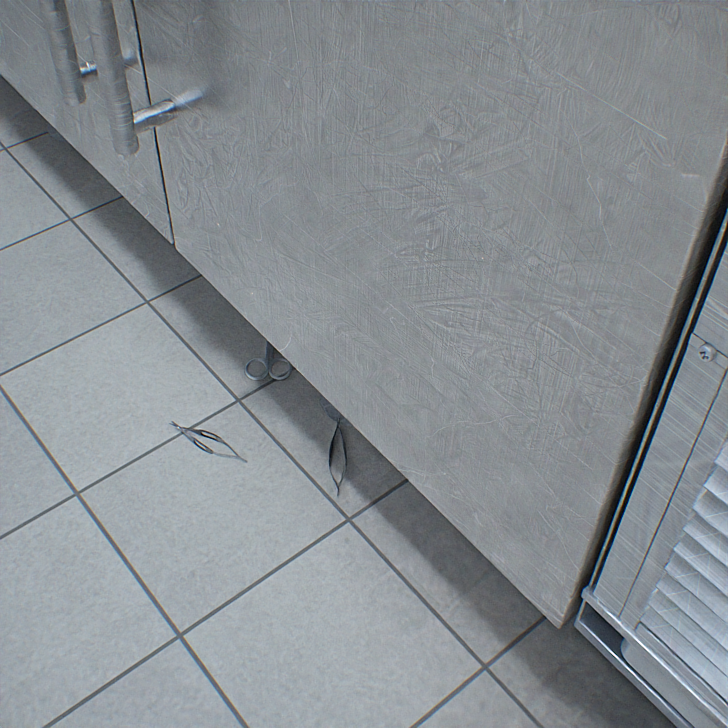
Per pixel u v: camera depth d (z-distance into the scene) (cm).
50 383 107.7
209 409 105.8
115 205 129.2
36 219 126.8
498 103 50.3
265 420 104.9
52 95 108.8
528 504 67.0
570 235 50.6
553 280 53.4
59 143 138.3
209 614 89.2
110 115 79.6
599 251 49.4
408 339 69.6
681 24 39.3
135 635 87.7
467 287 60.5
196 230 92.9
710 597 57.9
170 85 82.0
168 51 79.2
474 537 76.0
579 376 55.6
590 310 52.1
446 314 63.9
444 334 65.3
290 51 64.1
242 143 76.2
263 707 83.4
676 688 65.7
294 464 101.0
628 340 50.8
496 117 50.9
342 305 75.5
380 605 90.3
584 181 47.9
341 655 86.8
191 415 105.1
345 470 100.6
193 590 90.9
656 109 42.3
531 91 47.9
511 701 84.3
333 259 73.1
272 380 108.8
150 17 78.9
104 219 127.1
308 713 83.2
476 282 59.4
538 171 50.2
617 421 54.7
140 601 90.0
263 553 93.7
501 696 84.6
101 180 132.7
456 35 50.4
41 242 123.8
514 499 68.2
